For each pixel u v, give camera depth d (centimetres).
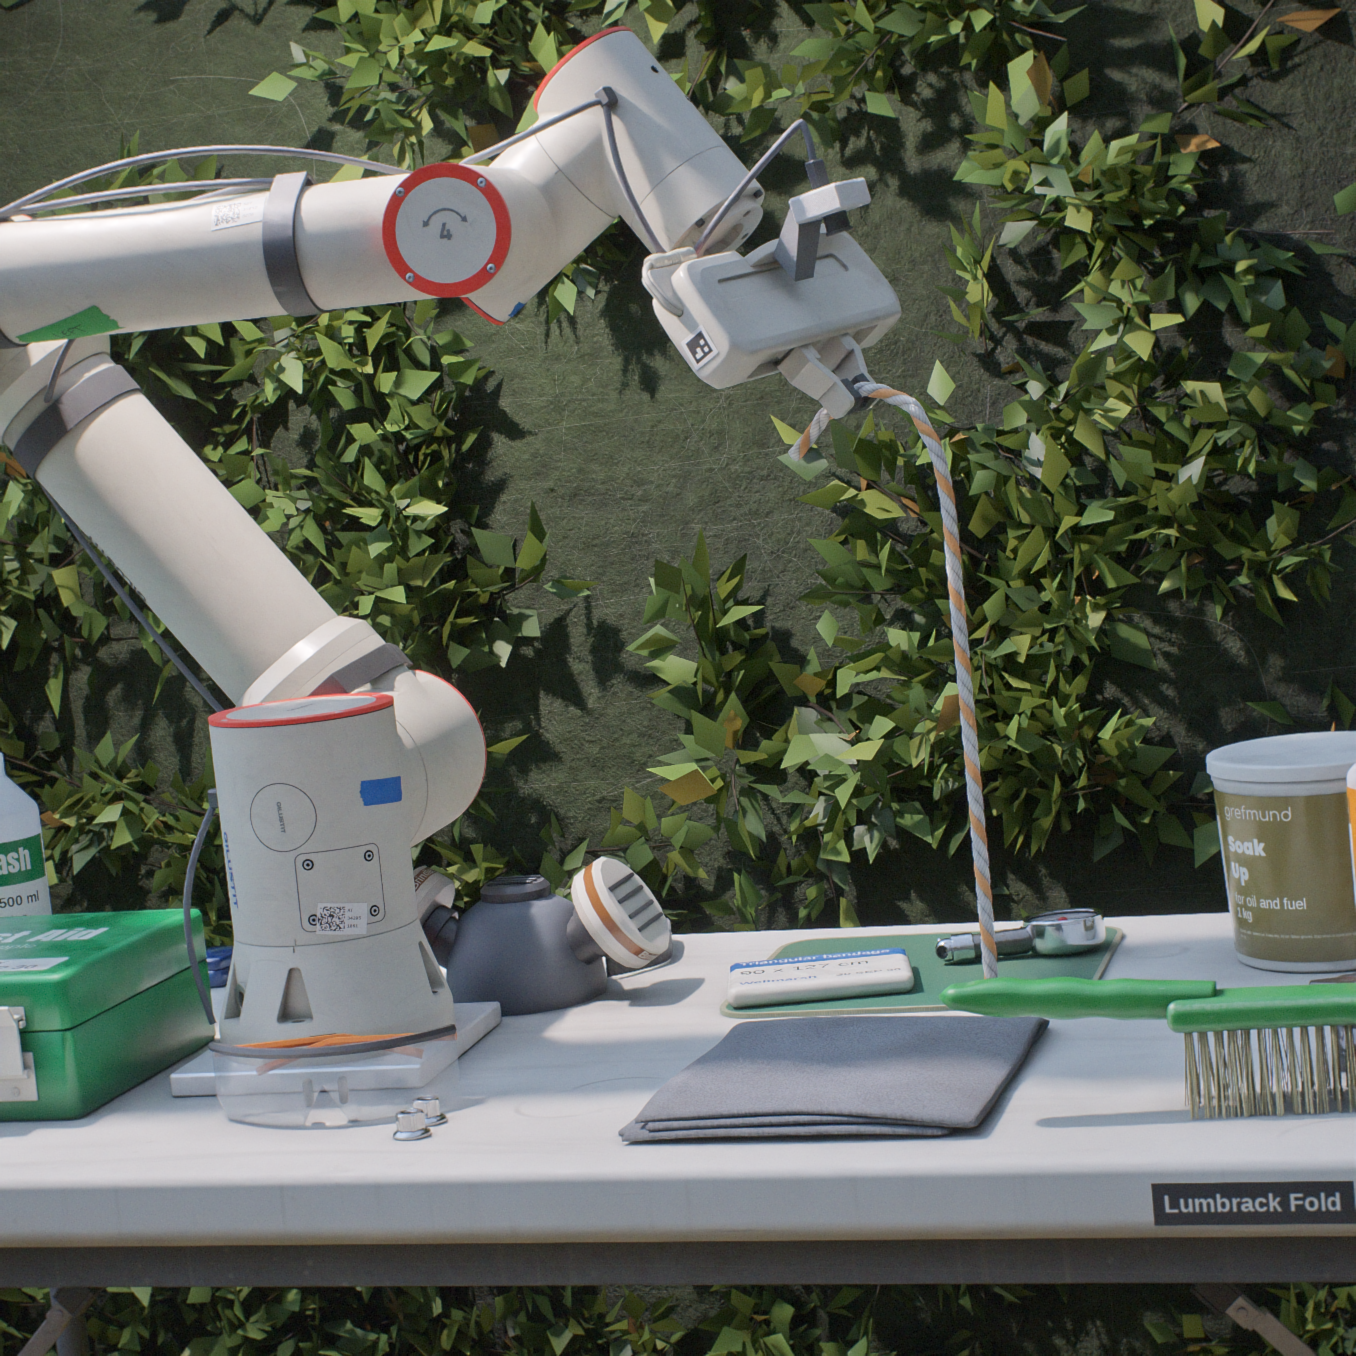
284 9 264.7
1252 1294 256.0
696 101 255.4
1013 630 253.0
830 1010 193.8
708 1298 270.1
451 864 271.3
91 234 188.3
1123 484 237.4
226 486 270.8
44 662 280.0
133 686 277.8
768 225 255.1
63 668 279.6
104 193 190.2
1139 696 251.8
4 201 274.8
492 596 266.7
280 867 188.3
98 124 271.1
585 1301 265.0
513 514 265.1
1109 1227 155.7
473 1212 165.5
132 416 205.1
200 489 205.0
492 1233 165.5
